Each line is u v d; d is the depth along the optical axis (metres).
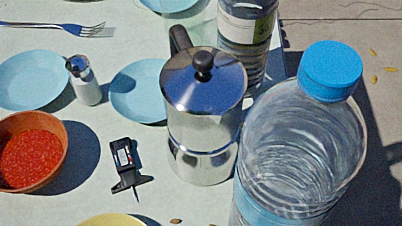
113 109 0.590
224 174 0.507
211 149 0.451
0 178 0.507
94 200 0.510
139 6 0.717
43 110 0.588
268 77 0.625
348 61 0.218
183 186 0.521
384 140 1.414
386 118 1.466
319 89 0.215
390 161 1.367
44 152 0.529
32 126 0.548
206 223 0.493
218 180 0.512
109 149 0.552
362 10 1.795
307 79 0.217
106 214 0.475
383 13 1.785
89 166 0.537
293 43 1.679
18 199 0.510
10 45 0.662
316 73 0.213
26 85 0.609
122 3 0.721
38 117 0.538
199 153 0.460
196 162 0.473
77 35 0.671
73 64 0.526
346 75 0.212
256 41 0.498
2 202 0.508
